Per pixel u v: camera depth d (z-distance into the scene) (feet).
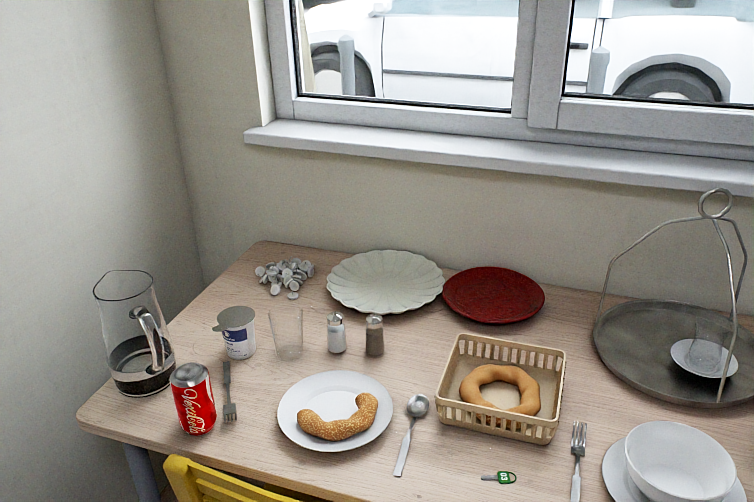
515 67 4.441
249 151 5.243
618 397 3.790
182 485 3.392
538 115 4.468
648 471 3.274
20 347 4.182
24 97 3.940
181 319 4.590
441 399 3.507
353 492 3.242
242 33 4.772
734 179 3.980
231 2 4.686
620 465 3.300
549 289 4.811
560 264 4.787
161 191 5.318
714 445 3.176
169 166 5.371
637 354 4.113
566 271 4.798
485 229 4.859
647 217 4.404
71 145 4.344
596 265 4.695
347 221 5.244
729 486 2.969
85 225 4.569
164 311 5.592
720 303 4.516
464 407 3.482
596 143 4.497
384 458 3.430
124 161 4.852
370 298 4.708
